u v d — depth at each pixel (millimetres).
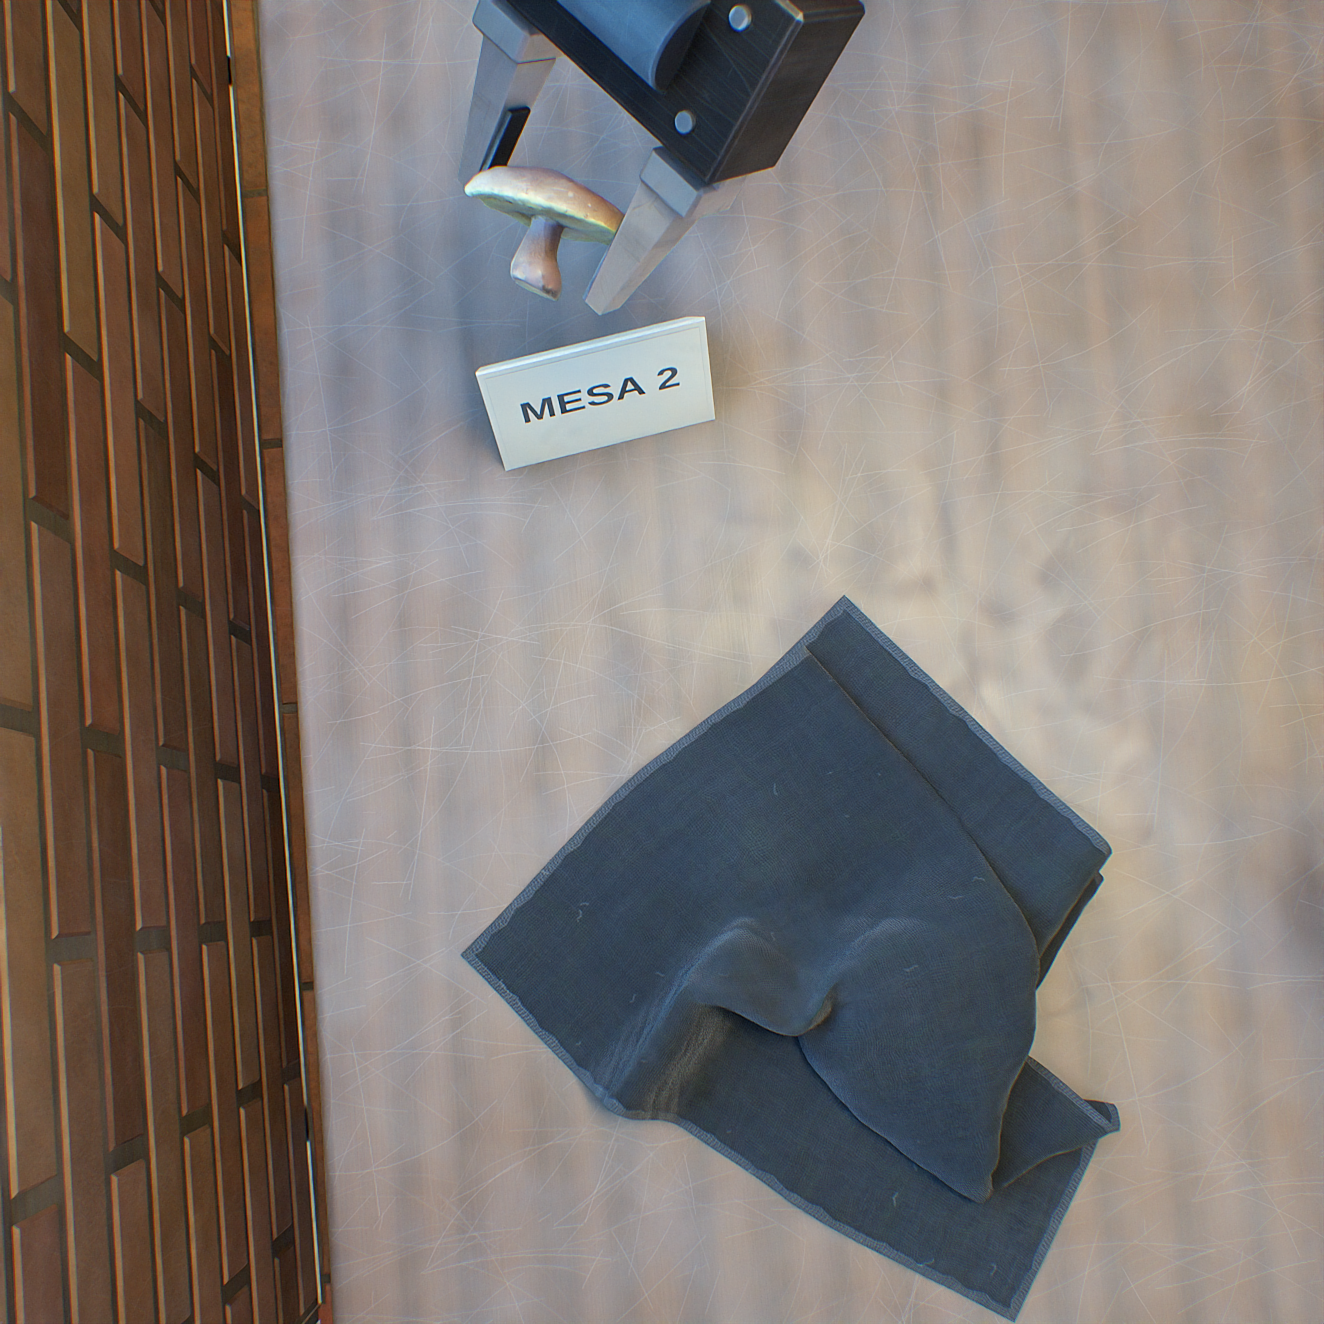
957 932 561
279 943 1283
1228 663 609
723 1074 585
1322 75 644
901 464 621
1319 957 592
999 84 644
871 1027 555
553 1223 580
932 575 614
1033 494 619
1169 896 596
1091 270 632
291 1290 1205
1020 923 566
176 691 1077
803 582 614
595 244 635
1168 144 640
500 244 635
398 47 648
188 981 1034
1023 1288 574
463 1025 590
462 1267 578
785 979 571
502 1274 577
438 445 623
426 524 618
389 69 647
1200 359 626
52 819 833
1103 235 634
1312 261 632
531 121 643
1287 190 637
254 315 1416
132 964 931
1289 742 604
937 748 603
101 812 907
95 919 885
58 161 956
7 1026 752
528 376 576
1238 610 612
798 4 394
